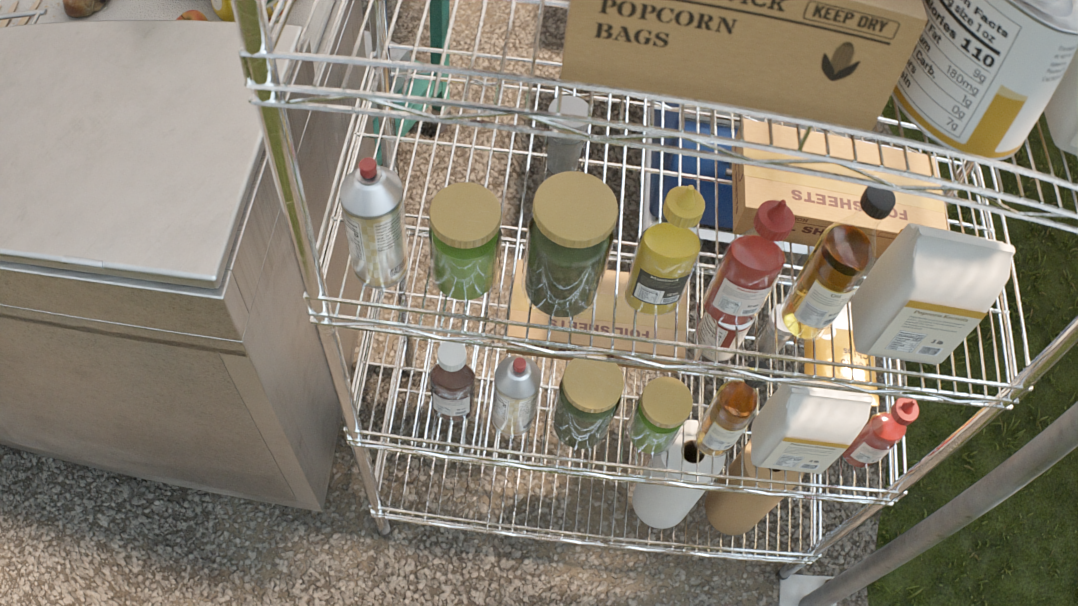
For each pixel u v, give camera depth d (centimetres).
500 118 243.2
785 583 187.5
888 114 256.1
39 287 104.9
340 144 152.8
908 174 69.3
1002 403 104.3
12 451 189.0
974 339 220.6
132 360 121.4
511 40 257.8
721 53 64.8
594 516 193.1
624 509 194.2
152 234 101.7
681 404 129.4
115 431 151.5
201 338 111.8
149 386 129.3
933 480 201.1
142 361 121.2
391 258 99.4
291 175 80.3
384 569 184.7
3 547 177.4
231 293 104.6
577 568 187.4
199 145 108.2
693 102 66.1
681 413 128.8
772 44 63.2
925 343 98.2
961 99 65.7
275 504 189.5
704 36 63.6
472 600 182.8
